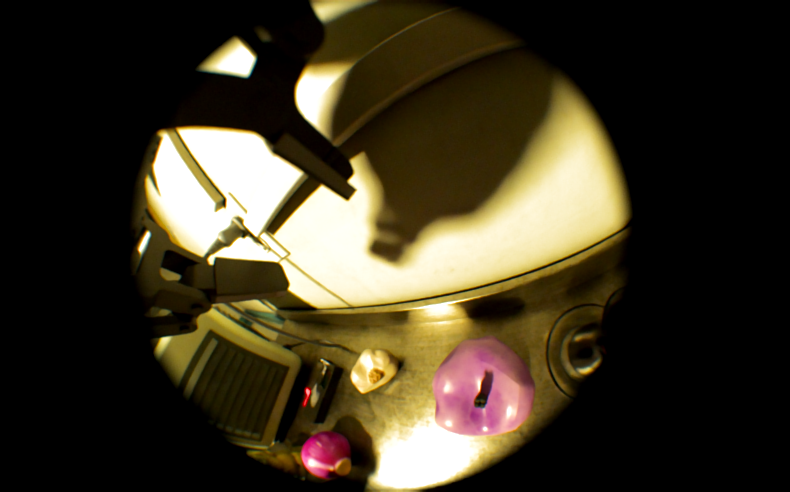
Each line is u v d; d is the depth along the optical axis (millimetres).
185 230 260
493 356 58
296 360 226
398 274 158
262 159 93
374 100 51
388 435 95
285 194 95
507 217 90
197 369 82
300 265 190
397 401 129
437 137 69
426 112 61
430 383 130
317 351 268
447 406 50
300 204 119
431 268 142
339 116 57
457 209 96
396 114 65
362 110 54
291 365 210
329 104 53
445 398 55
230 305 112
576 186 56
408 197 98
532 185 69
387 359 154
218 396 83
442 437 73
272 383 163
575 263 78
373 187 98
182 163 83
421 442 76
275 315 534
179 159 79
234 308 114
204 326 123
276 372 180
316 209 119
